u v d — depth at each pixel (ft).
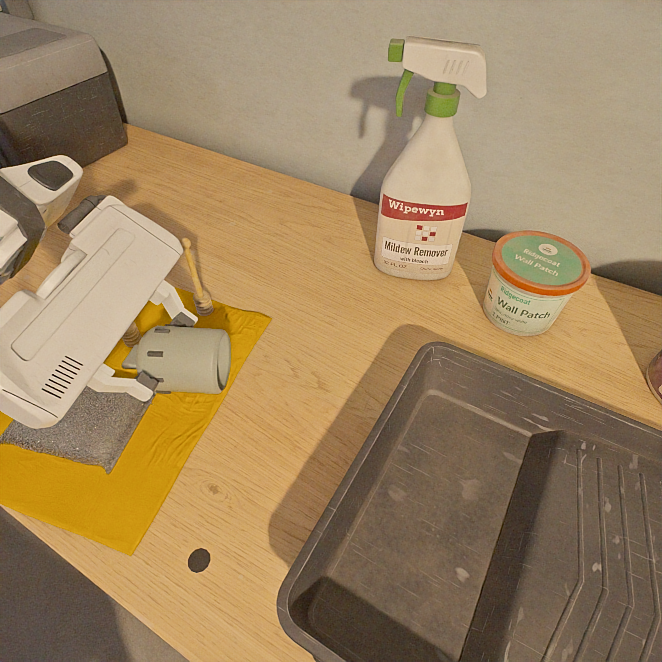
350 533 1.243
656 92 1.511
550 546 1.143
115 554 1.214
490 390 1.433
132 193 2.388
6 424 1.469
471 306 1.848
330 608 1.126
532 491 1.276
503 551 1.194
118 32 2.536
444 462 1.385
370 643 1.078
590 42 1.513
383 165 2.229
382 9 1.770
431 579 1.171
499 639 1.028
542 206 1.960
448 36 1.715
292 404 1.531
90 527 1.255
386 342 1.716
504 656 0.997
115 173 2.521
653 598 1.037
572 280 1.548
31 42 2.182
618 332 1.759
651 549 1.108
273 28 2.052
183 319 1.342
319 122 2.254
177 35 2.345
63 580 3.742
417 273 1.911
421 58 1.357
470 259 2.047
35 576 3.760
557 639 1.005
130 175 2.508
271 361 1.652
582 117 1.666
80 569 1.193
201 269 1.987
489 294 1.738
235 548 1.226
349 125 2.179
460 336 1.739
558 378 1.611
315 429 1.468
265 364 1.642
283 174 2.529
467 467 1.375
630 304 1.862
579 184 1.824
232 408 1.518
